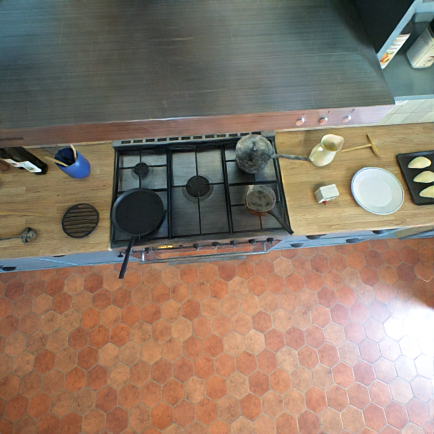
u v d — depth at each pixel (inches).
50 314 73.70
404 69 28.82
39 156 50.52
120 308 74.35
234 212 47.75
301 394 67.53
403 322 73.57
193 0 15.68
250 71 17.40
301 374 69.06
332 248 80.65
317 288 76.56
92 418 65.52
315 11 16.28
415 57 28.13
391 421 65.69
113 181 49.32
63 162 46.43
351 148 51.12
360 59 17.51
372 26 22.26
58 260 61.58
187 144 51.16
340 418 65.83
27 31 15.78
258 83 17.72
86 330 72.35
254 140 46.69
